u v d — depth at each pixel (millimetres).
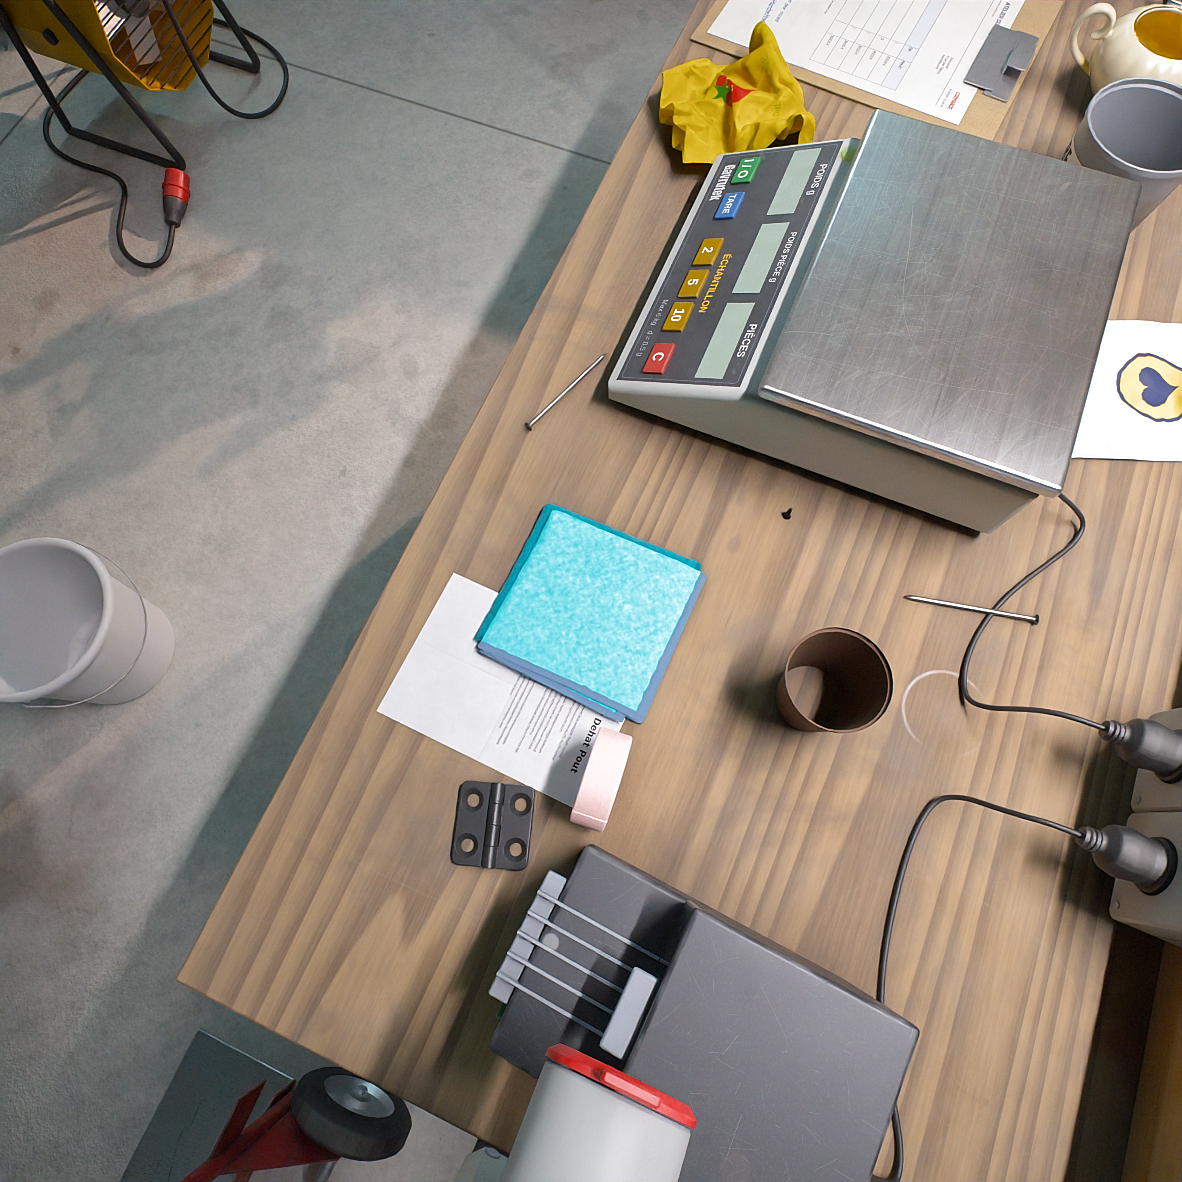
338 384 1736
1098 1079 491
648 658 572
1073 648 578
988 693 569
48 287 1840
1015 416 515
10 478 1680
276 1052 1320
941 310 543
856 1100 374
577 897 459
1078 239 560
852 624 588
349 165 1937
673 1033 385
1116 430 624
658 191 724
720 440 640
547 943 452
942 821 542
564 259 702
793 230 606
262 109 2004
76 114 2013
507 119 1973
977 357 530
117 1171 1271
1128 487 619
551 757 561
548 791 554
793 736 563
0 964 1374
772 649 583
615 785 488
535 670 570
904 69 761
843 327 541
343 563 1600
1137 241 694
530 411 653
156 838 1435
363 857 543
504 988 450
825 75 760
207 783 1465
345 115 1990
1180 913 439
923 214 570
